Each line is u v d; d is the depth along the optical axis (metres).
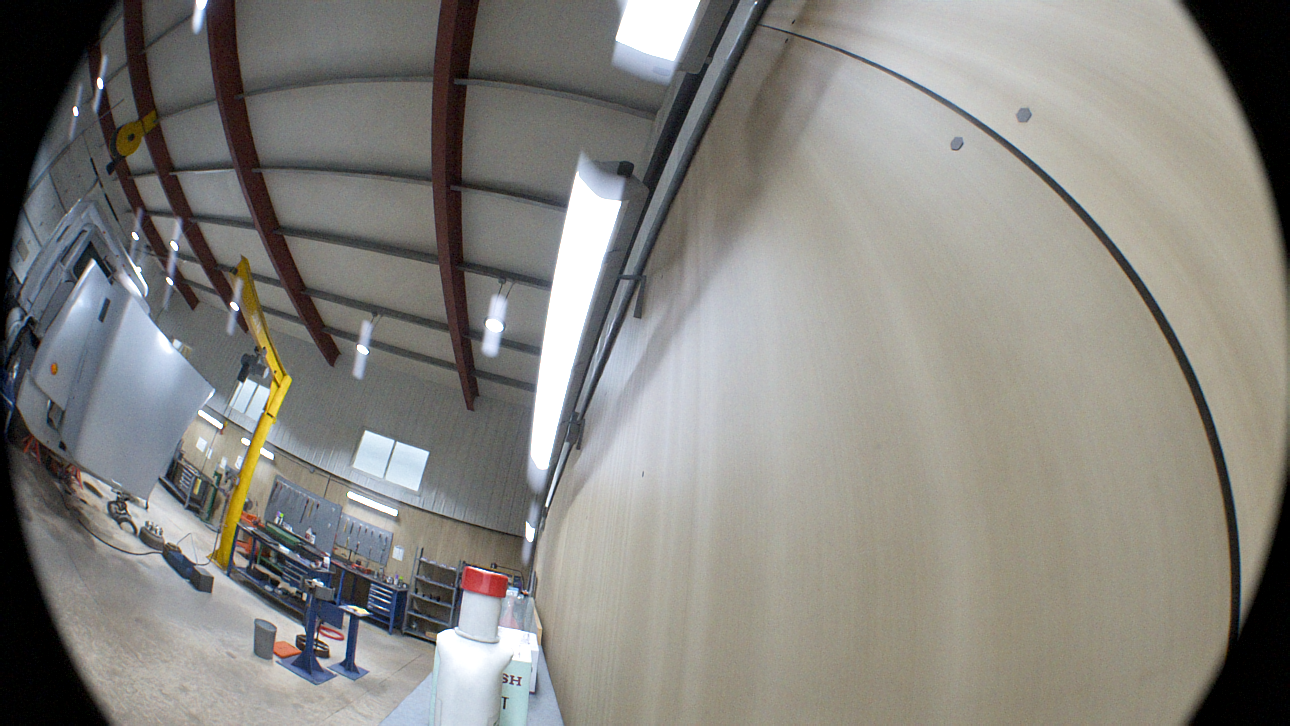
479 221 4.019
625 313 0.930
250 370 2.870
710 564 0.202
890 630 0.076
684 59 0.307
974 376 0.078
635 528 0.375
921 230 0.106
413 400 7.194
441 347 6.354
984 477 0.067
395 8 1.674
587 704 0.355
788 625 0.121
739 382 0.236
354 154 3.031
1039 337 0.057
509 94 2.728
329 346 6.465
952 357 0.088
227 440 4.575
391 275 4.794
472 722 0.156
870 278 0.133
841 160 0.162
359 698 1.648
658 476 0.348
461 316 5.426
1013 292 0.066
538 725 0.343
